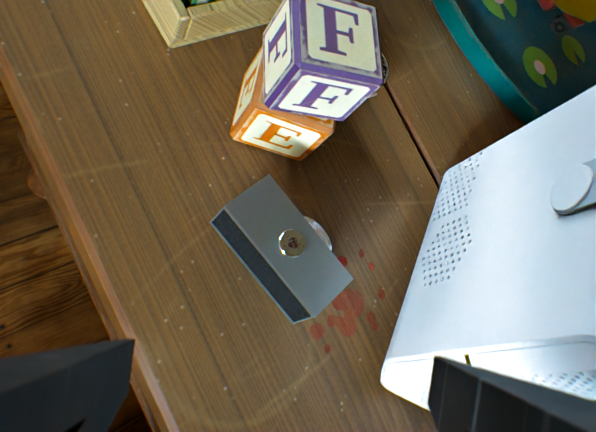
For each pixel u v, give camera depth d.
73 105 0.248
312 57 0.222
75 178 0.238
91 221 0.235
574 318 0.171
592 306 0.168
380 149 0.331
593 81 0.474
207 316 0.246
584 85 0.464
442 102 0.374
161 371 0.229
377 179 0.322
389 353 0.259
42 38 0.251
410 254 0.316
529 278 0.200
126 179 0.249
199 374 0.237
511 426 0.082
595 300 0.168
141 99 0.265
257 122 0.263
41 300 0.846
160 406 0.227
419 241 0.323
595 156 0.207
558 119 0.245
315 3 0.233
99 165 0.245
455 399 0.101
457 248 0.258
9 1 0.249
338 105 0.253
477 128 0.383
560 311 0.178
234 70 0.297
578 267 0.182
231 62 0.298
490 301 0.213
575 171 0.207
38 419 0.069
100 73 0.259
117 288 0.232
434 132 0.360
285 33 0.233
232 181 0.275
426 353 0.231
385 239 0.311
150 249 0.244
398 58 0.366
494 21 0.429
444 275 0.255
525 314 0.191
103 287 0.232
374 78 0.237
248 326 0.254
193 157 0.269
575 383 0.175
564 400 0.082
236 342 0.249
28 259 0.856
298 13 0.227
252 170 0.283
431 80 0.376
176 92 0.276
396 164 0.334
